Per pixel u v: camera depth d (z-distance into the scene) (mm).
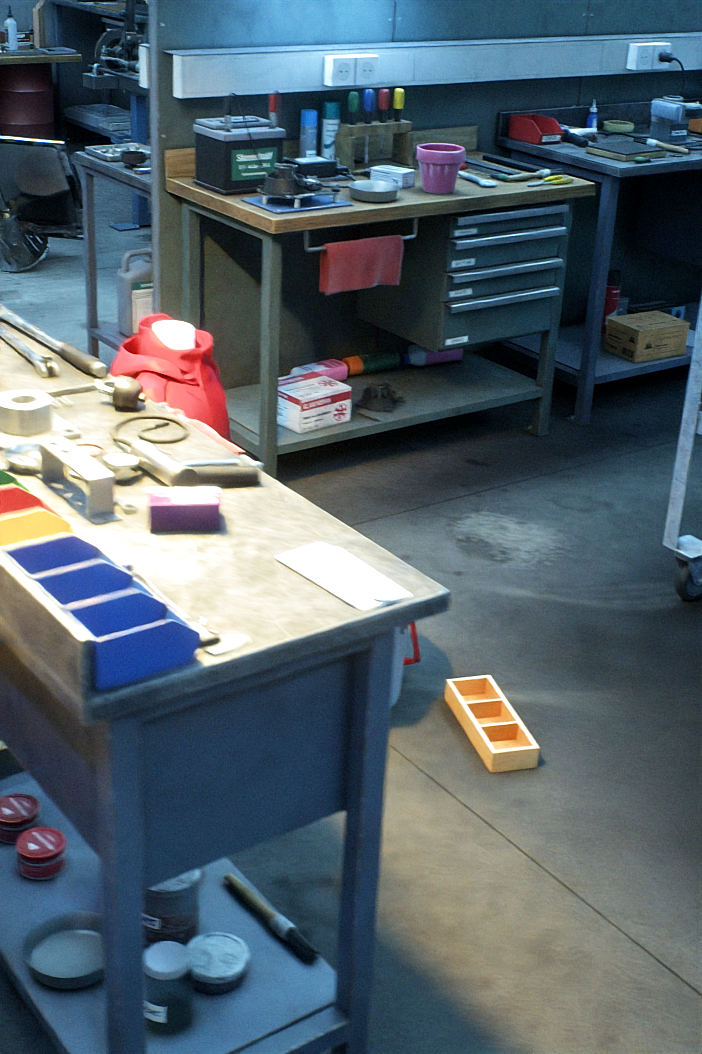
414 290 4408
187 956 2026
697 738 3132
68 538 1771
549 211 4372
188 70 3996
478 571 3833
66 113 9107
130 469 2076
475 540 4009
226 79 4077
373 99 4317
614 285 5191
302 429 4220
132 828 1693
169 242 4282
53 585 1679
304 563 1860
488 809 2861
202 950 2155
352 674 1873
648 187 5234
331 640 1728
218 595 1781
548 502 4275
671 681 3351
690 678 3367
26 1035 2261
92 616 1620
